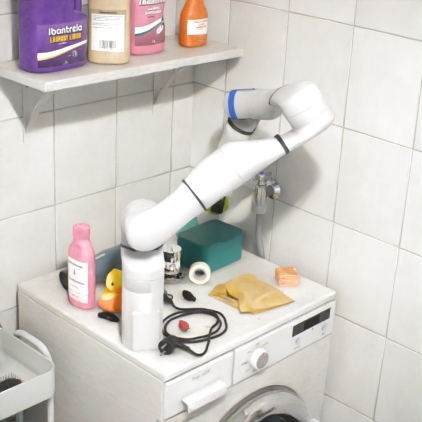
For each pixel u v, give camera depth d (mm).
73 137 2313
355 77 2166
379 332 2304
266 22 2321
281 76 2330
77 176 2363
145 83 2435
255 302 2222
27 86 2153
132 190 2523
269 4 2300
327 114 1881
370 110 2158
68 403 2238
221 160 1881
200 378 2014
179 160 2622
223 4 2413
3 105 2129
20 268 2318
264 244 2522
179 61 2190
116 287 2141
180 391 1976
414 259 2171
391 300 2254
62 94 2245
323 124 1879
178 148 2604
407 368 2266
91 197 2421
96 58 2097
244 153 1879
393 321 2262
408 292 2208
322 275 2396
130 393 2031
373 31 2097
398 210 2171
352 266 2315
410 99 2071
